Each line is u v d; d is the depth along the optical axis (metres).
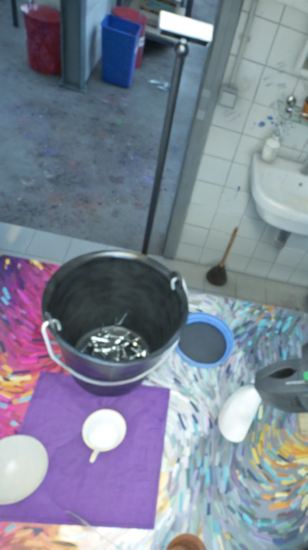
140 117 3.308
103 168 2.754
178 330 0.856
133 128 3.175
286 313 1.341
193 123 1.796
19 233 2.192
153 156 3.019
